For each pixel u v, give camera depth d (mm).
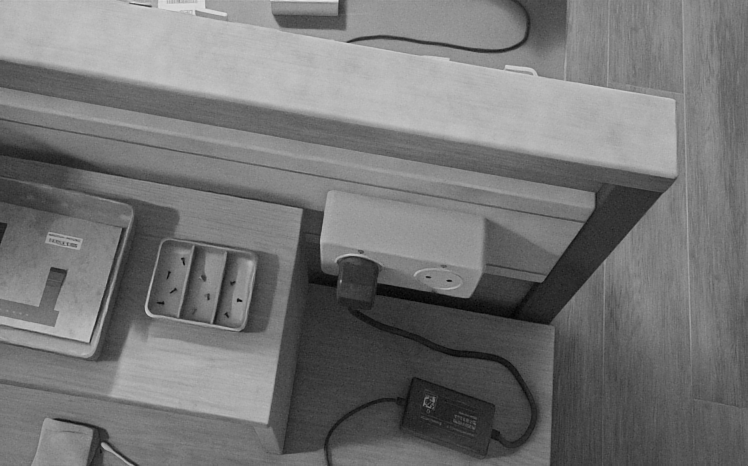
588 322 1609
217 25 549
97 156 639
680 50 1861
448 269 620
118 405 758
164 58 537
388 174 587
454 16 930
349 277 620
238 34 548
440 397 751
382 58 548
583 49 1846
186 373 593
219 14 727
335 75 541
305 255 719
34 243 617
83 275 610
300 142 588
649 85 1821
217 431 755
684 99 1814
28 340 592
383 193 616
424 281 652
